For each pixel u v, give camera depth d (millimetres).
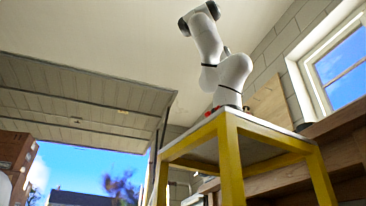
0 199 792
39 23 2206
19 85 2344
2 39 2396
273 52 2063
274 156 775
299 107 1615
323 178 613
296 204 1364
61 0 1989
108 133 3216
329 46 1665
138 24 2181
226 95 809
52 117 2889
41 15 2127
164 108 2649
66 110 2734
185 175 3524
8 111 2787
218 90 839
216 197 1404
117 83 2244
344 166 670
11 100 2570
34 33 2314
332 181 1137
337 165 692
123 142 3485
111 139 3403
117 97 2497
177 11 2048
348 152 668
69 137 3373
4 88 2354
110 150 3692
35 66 2108
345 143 682
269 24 2137
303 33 1734
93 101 2571
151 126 3039
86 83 2303
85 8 2050
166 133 3815
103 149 3663
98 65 2701
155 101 2533
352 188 1072
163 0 1960
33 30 2281
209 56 917
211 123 561
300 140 648
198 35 925
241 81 852
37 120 2962
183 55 2517
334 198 594
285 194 1435
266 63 2135
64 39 2371
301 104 1630
